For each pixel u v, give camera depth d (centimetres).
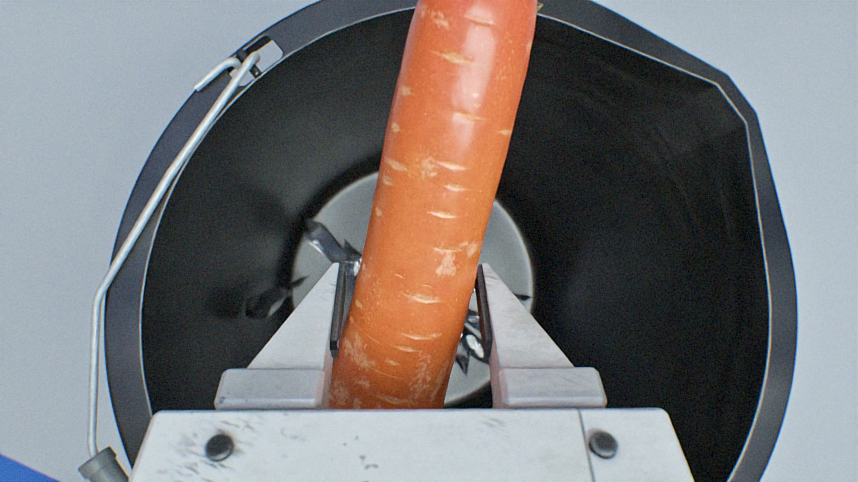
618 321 41.6
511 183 49.9
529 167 45.4
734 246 31.1
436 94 15.3
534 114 38.0
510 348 16.2
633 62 29.5
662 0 57.3
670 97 30.8
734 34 58.2
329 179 48.4
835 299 59.2
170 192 26.0
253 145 31.2
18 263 49.9
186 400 29.0
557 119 37.1
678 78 29.5
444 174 15.9
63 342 50.3
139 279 25.8
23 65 50.1
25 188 50.0
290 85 29.1
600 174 38.8
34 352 50.0
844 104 59.6
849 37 59.7
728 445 30.0
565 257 48.6
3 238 49.8
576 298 47.4
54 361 50.2
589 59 30.4
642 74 30.1
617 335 41.4
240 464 12.4
